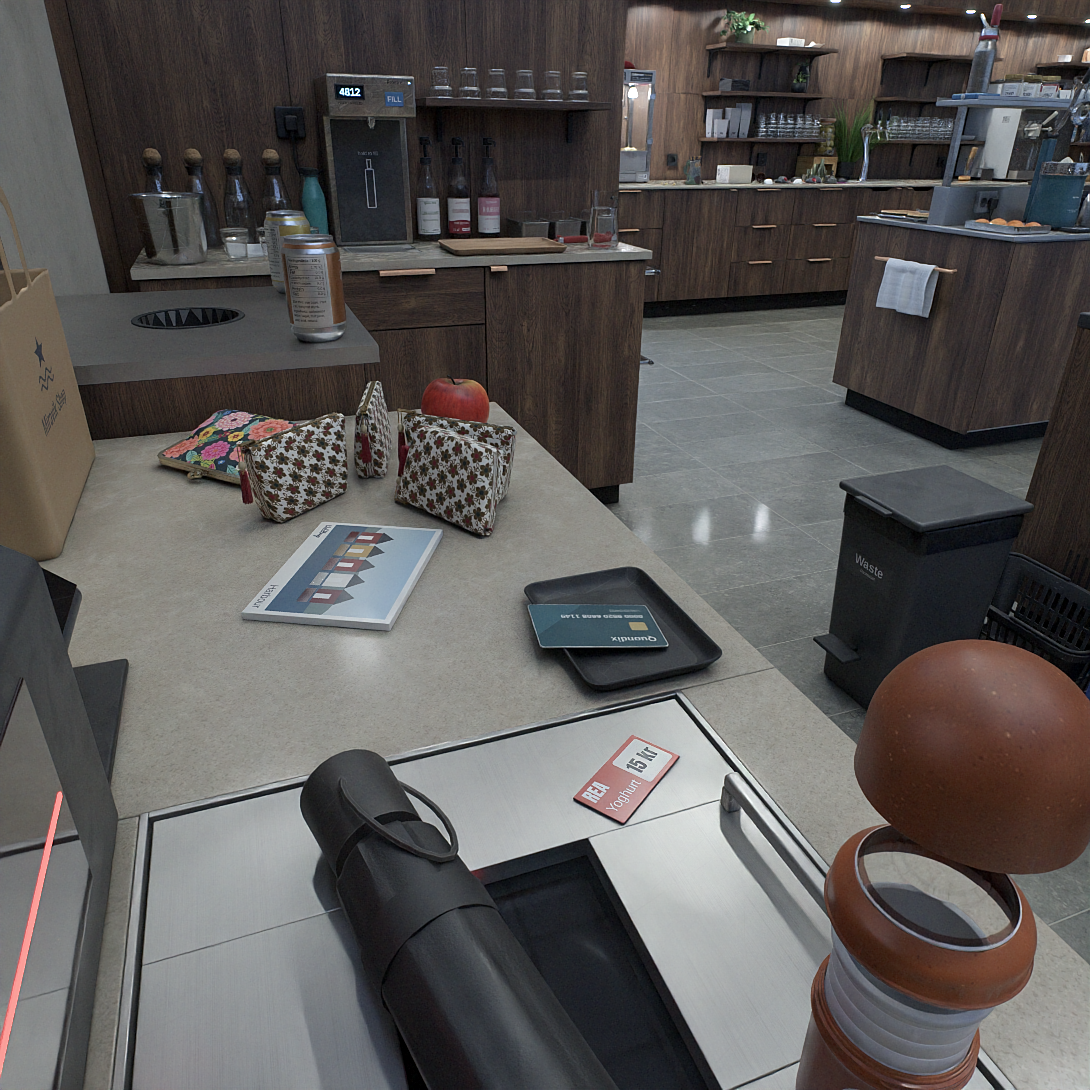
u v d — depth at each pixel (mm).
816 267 6396
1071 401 1986
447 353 2479
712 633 549
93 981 310
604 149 2864
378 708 473
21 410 592
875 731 198
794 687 496
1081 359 1946
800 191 6065
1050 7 6561
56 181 1658
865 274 3852
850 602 1913
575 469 2815
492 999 260
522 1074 240
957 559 1737
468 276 2401
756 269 6216
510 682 497
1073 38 7175
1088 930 1403
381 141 2486
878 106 6773
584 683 497
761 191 5954
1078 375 1959
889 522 1737
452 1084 248
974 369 3354
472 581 609
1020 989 208
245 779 420
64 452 706
